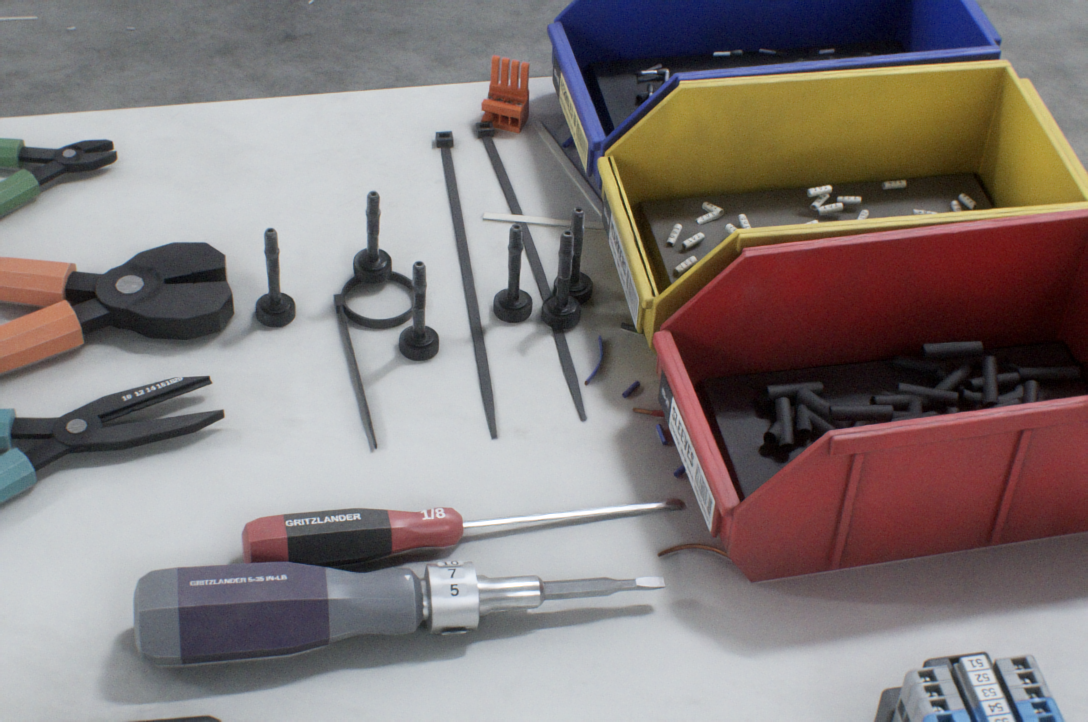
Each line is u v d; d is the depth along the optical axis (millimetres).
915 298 800
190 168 912
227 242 873
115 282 826
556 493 767
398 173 916
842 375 807
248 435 783
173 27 2577
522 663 703
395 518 732
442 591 697
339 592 691
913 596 735
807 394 779
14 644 700
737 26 966
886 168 897
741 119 863
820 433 776
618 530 754
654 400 809
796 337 799
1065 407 705
